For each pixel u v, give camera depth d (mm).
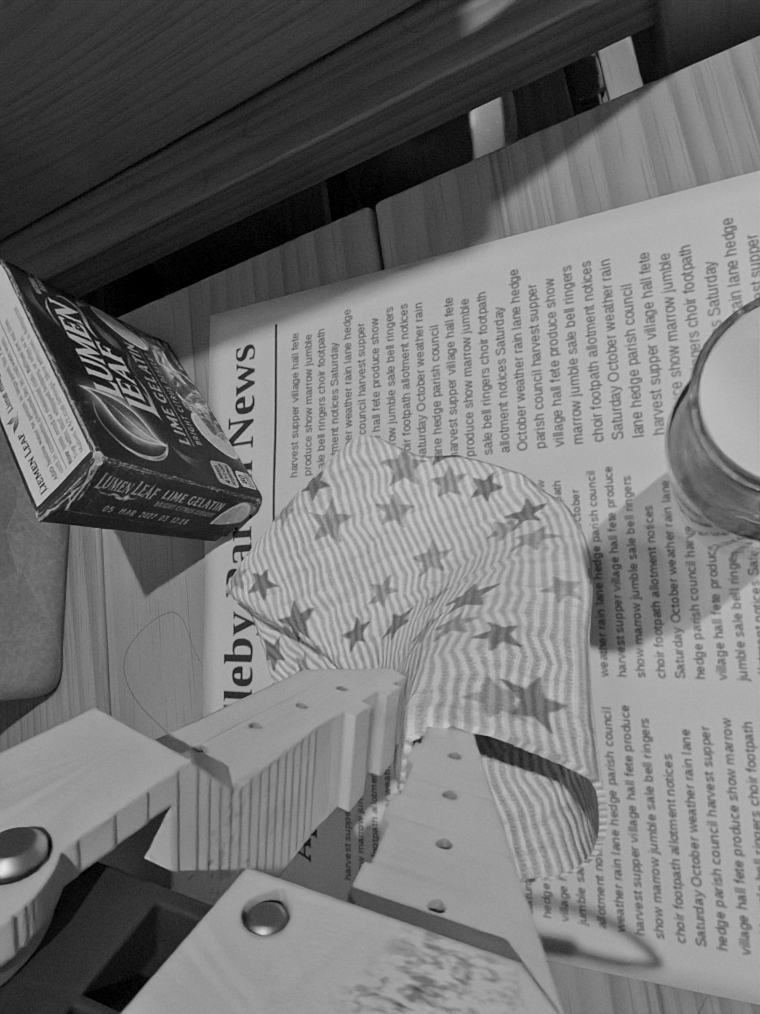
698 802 164
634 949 166
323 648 191
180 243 274
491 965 55
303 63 229
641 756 171
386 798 201
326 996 51
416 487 198
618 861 171
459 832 81
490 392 202
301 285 239
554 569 152
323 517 201
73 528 278
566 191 199
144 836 75
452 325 210
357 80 222
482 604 140
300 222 452
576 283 194
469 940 65
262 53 223
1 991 53
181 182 254
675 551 173
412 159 332
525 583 146
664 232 184
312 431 229
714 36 191
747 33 192
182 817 73
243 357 247
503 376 200
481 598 143
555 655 127
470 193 213
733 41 194
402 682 123
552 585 146
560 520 172
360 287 227
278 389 238
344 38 221
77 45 211
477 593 146
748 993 155
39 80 221
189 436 218
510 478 191
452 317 210
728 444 81
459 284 211
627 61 363
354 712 107
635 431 181
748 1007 155
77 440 174
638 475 179
